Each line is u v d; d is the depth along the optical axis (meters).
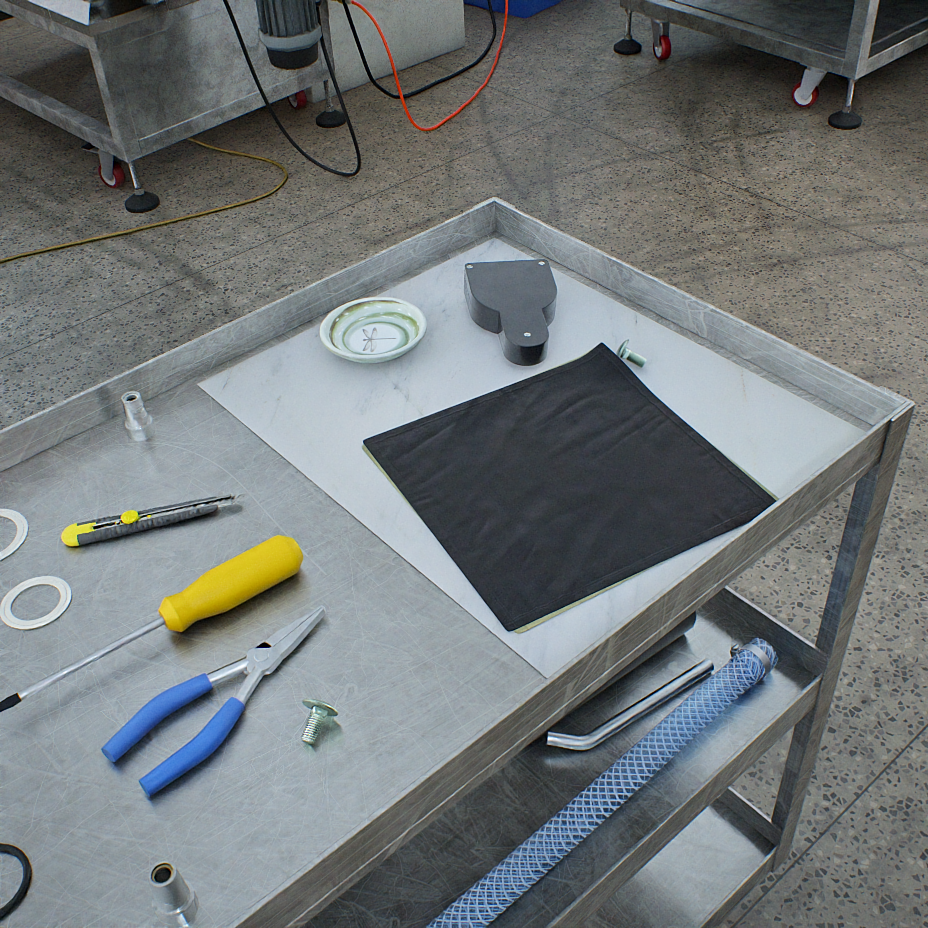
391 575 0.791
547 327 1.014
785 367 0.932
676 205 2.774
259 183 2.975
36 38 3.901
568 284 1.068
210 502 0.849
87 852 0.637
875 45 3.028
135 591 0.791
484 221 1.138
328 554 0.810
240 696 0.703
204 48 2.820
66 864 0.632
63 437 0.922
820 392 0.915
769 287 2.471
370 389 0.956
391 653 0.737
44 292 2.605
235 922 0.565
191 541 0.827
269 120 3.280
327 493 0.858
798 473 0.849
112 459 0.903
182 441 0.917
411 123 3.216
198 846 0.637
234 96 2.948
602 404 0.921
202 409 0.948
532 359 0.955
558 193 2.851
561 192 2.854
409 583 0.784
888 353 2.265
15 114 3.404
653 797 1.001
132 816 0.654
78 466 0.899
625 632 0.707
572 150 3.034
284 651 0.730
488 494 0.845
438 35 3.549
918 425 2.089
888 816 1.484
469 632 0.747
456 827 0.988
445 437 0.899
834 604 1.030
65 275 2.659
